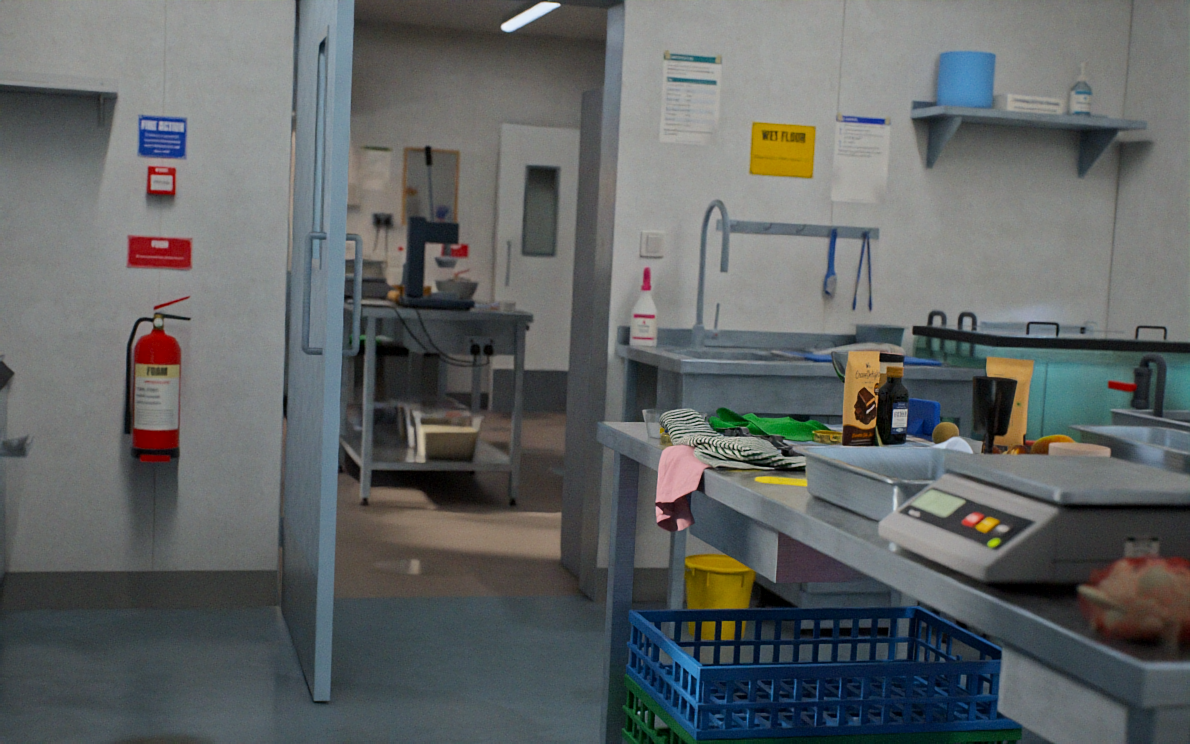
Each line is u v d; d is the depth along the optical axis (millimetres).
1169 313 5497
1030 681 1812
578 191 5930
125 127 4880
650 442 2687
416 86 11063
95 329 4920
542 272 11179
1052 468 1743
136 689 4159
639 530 5461
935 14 5546
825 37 5448
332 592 4089
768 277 5487
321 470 4050
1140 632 1401
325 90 4126
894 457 2238
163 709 3999
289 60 4987
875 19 5489
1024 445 2614
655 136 5327
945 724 2660
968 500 1729
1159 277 5555
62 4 4795
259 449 5091
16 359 4868
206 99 4934
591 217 5747
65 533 4961
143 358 4814
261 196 5009
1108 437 2217
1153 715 1369
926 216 5619
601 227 5461
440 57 11086
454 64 11116
